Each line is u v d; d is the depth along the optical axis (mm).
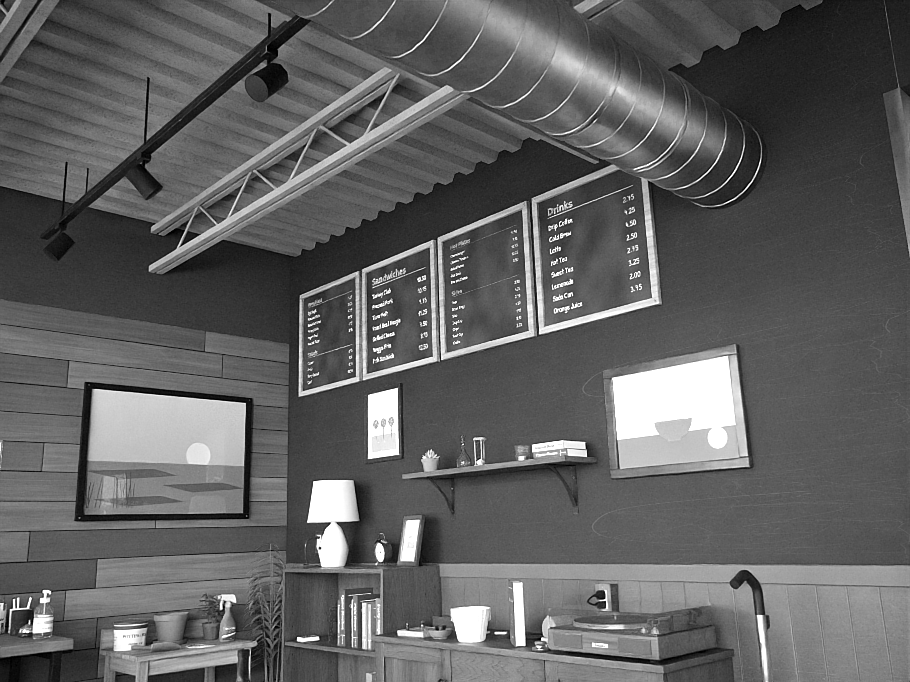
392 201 4335
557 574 3231
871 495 2434
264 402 4762
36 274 4021
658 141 2454
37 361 3948
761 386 2727
